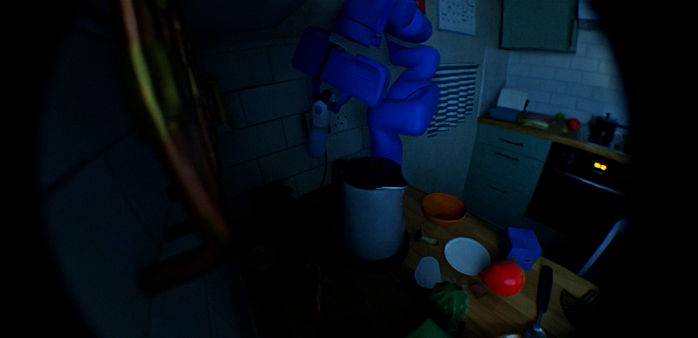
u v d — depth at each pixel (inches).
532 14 36.19
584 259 32.27
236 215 23.28
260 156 22.55
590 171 29.31
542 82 47.20
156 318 3.90
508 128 44.59
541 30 36.01
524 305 10.48
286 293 14.95
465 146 52.67
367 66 12.56
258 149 22.16
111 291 2.89
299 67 14.84
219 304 8.87
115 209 4.19
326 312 13.28
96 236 3.13
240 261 18.19
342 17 11.65
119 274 3.38
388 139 21.25
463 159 54.79
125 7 2.26
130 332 2.79
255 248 17.93
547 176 38.46
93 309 2.21
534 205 42.75
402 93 21.34
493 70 48.64
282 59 20.14
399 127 19.14
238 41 17.57
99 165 3.99
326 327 12.26
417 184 44.10
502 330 9.58
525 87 52.31
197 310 6.36
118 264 3.50
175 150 3.56
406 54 24.44
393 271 15.75
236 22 11.03
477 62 42.67
